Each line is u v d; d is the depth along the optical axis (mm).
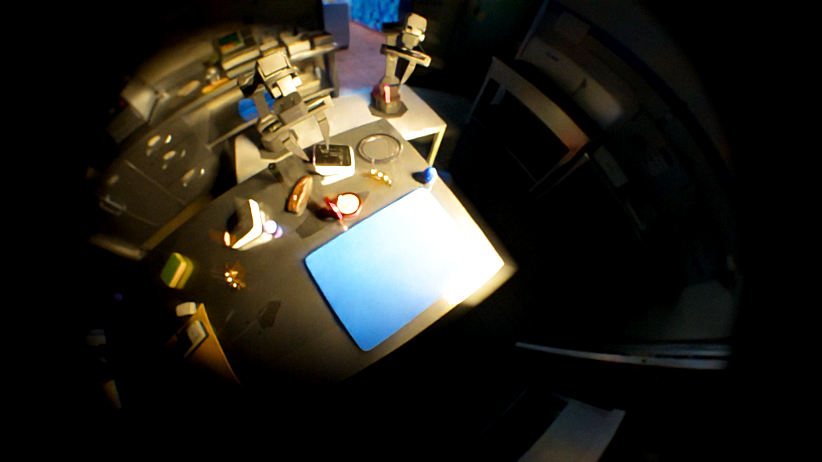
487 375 1231
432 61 2102
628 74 730
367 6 2638
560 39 984
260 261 449
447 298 498
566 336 1414
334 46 933
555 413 1118
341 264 471
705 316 551
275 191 522
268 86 227
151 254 364
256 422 301
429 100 2179
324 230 508
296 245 481
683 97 468
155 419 185
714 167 457
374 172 592
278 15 807
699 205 642
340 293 448
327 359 402
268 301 420
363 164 597
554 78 1280
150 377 230
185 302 358
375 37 2951
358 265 477
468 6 1354
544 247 1686
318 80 1236
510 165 1980
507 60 1312
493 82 2774
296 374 374
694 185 626
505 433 912
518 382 1178
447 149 1890
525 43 1252
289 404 341
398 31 564
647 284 1208
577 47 922
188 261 397
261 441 790
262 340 384
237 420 288
